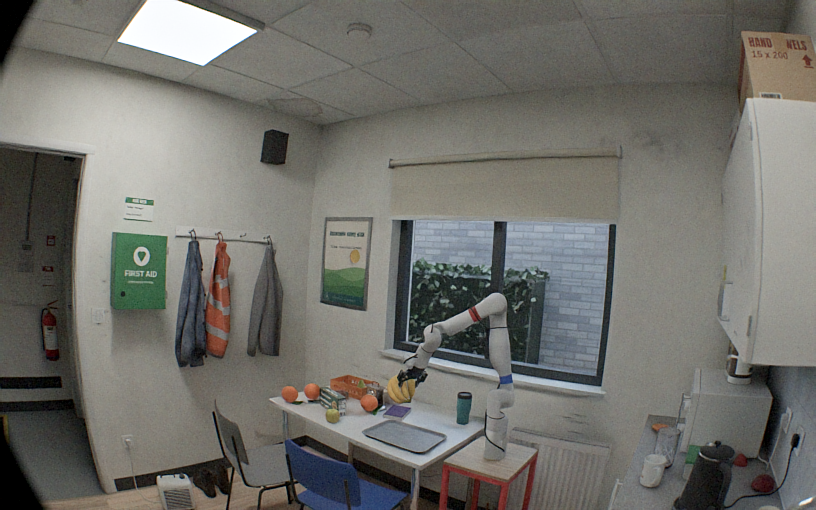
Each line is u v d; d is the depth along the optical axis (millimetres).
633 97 1975
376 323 2809
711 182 1749
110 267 1882
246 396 2712
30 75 1266
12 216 2077
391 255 2790
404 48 1870
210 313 2381
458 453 1796
